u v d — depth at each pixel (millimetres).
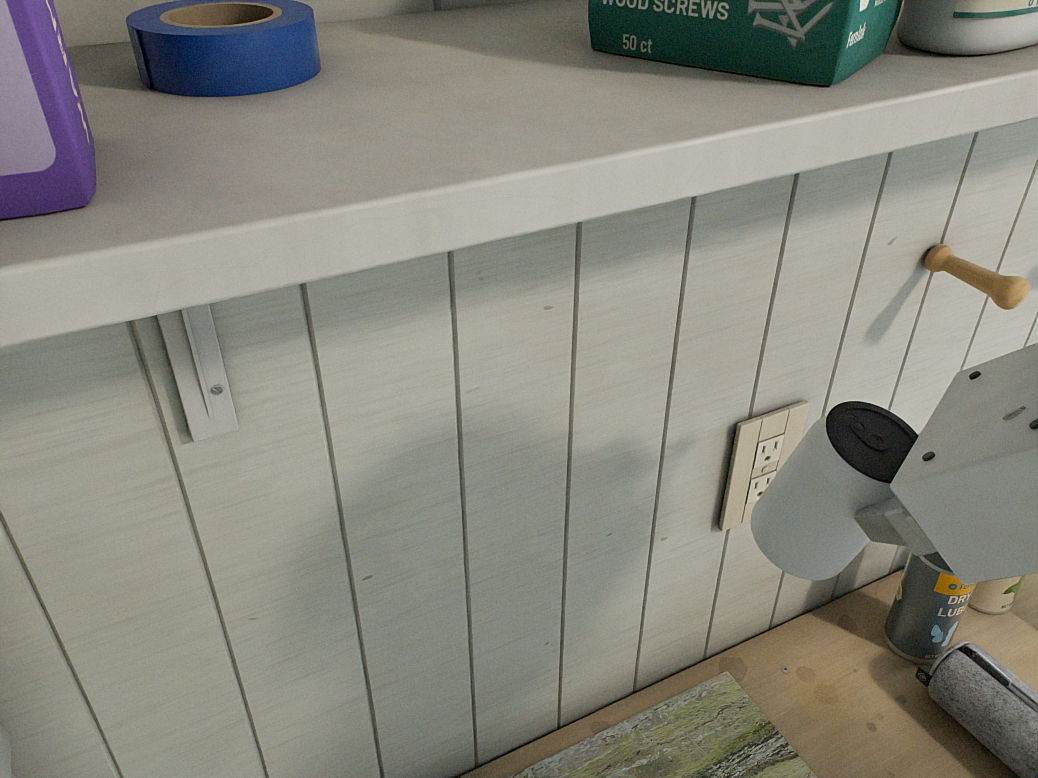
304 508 518
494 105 278
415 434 529
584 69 313
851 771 750
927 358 753
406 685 653
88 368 413
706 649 844
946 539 423
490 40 350
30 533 444
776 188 562
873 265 651
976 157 640
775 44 292
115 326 409
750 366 646
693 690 812
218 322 431
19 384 403
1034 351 455
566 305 531
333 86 296
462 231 230
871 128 282
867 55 307
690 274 567
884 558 918
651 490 669
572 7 400
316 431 493
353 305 462
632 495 661
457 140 251
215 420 452
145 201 214
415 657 641
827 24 280
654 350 589
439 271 476
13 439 415
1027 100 311
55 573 463
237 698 576
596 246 518
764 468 708
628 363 583
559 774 744
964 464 397
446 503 572
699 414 648
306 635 575
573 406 581
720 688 814
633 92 289
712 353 618
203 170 231
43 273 188
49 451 426
